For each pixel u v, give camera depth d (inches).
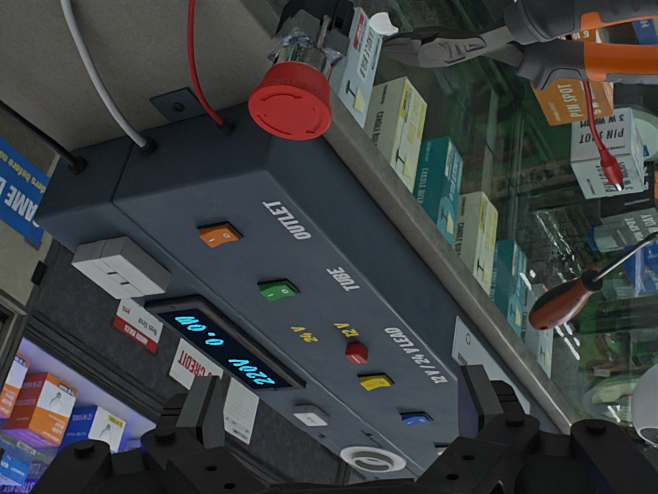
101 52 19.79
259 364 26.37
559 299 24.99
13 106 22.05
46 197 22.45
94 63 20.15
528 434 8.05
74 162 22.14
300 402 28.94
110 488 7.97
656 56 17.14
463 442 7.54
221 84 20.02
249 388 28.10
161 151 20.91
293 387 27.39
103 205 21.00
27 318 70.14
